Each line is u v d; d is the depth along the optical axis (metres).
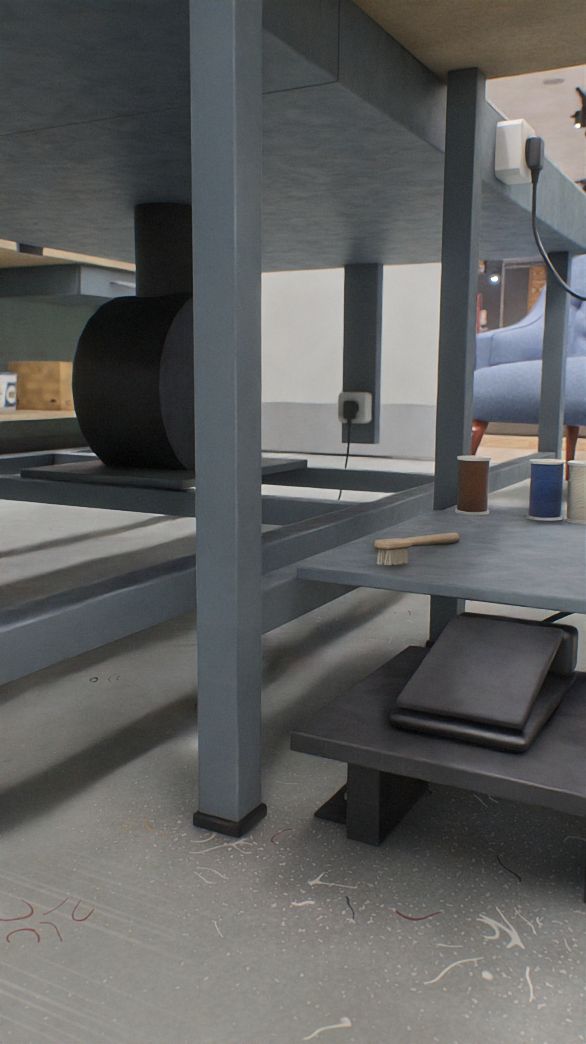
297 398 4.471
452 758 0.594
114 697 1.071
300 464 1.790
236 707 0.732
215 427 0.704
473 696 0.631
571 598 0.692
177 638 1.314
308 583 0.837
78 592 0.749
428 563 0.817
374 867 0.704
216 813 0.756
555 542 0.927
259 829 0.761
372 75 1.003
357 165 1.294
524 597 0.708
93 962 0.589
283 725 0.988
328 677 1.147
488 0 0.938
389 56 1.040
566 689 0.704
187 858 0.715
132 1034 0.525
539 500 1.073
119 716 1.012
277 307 4.455
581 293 3.121
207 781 0.756
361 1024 0.534
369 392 2.433
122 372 1.527
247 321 0.697
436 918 0.638
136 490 1.455
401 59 1.071
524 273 16.406
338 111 1.034
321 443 4.441
